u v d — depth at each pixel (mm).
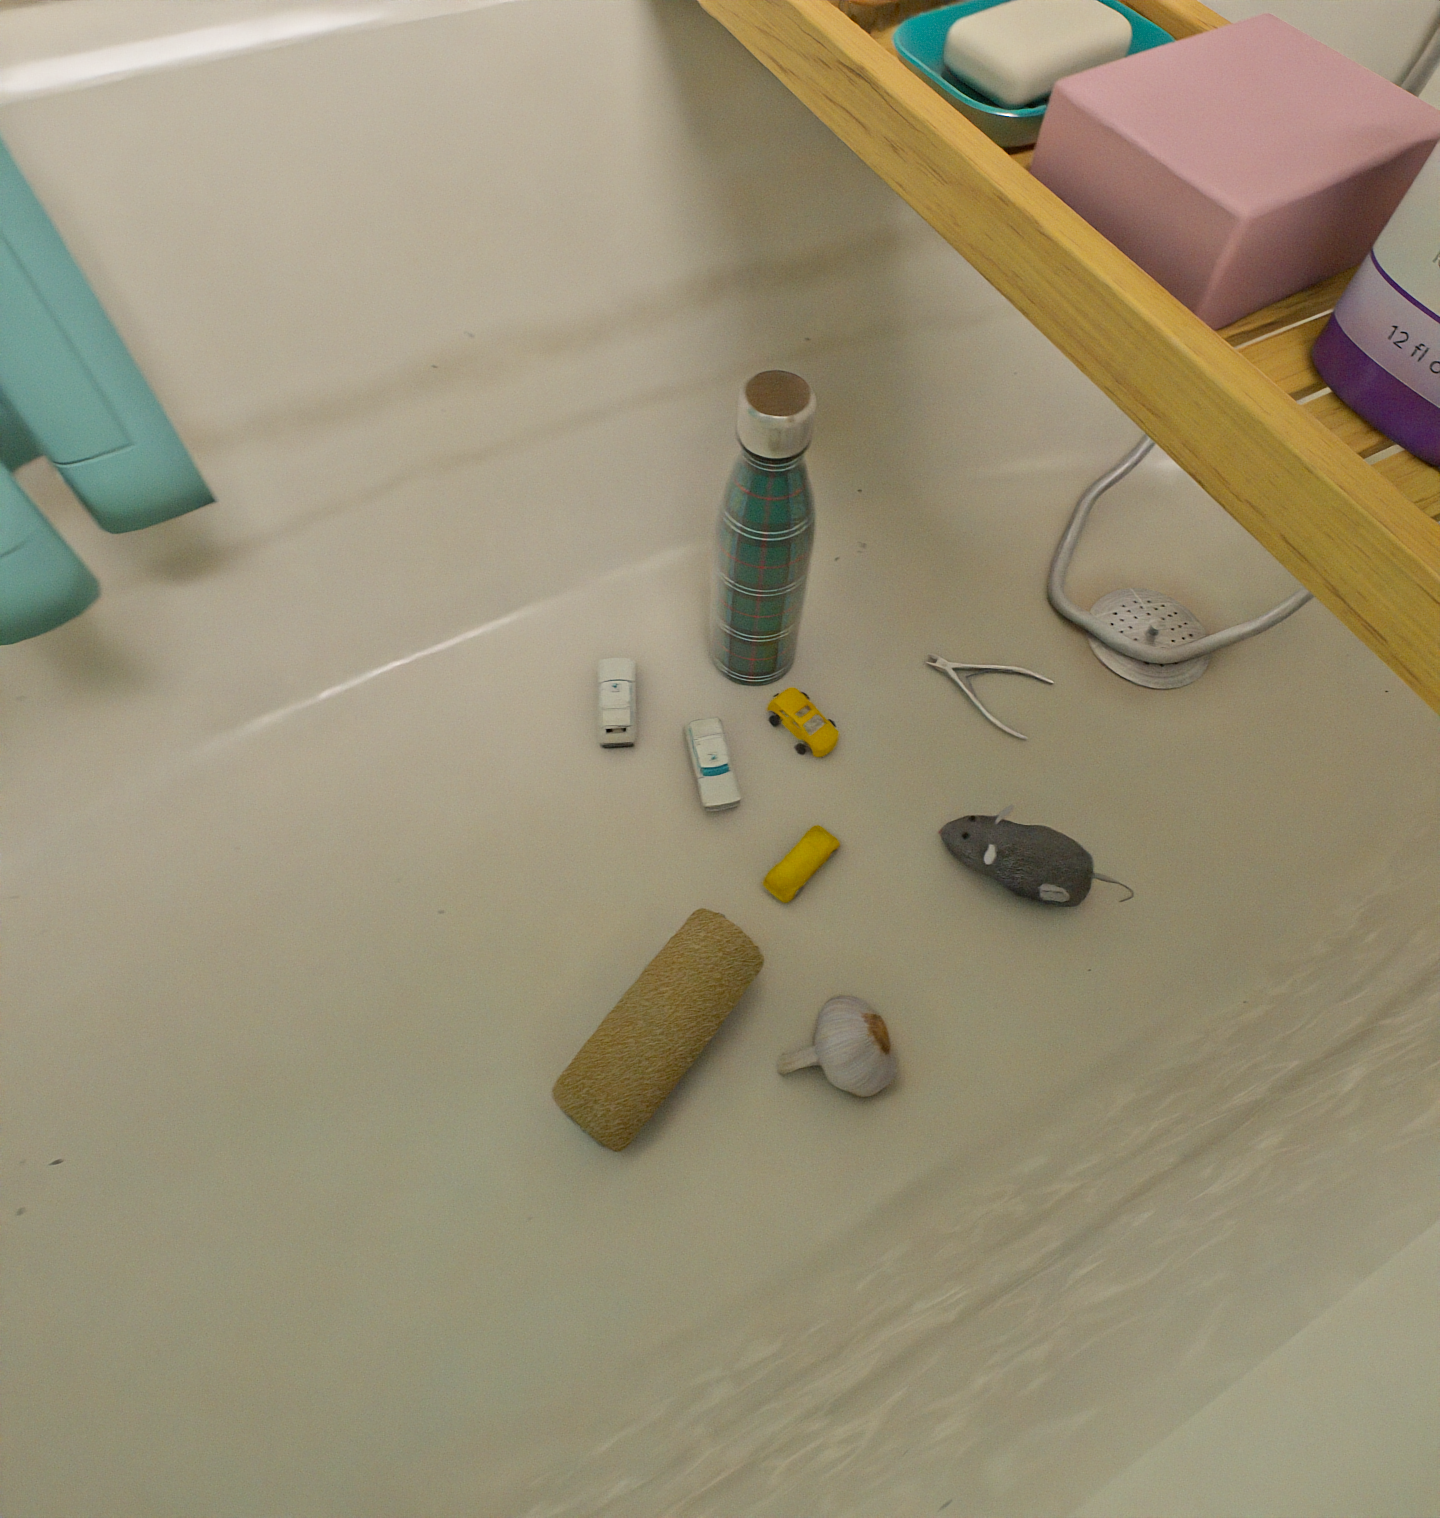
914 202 389
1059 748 769
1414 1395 197
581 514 778
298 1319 550
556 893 689
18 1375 529
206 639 684
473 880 690
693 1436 426
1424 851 648
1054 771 758
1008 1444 241
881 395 834
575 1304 558
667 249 656
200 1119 602
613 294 661
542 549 780
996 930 689
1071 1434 227
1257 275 333
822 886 701
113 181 477
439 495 706
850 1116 619
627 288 663
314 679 741
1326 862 711
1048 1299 344
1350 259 364
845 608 829
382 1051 628
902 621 826
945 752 763
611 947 671
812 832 706
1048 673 805
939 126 363
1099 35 398
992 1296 389
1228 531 879
